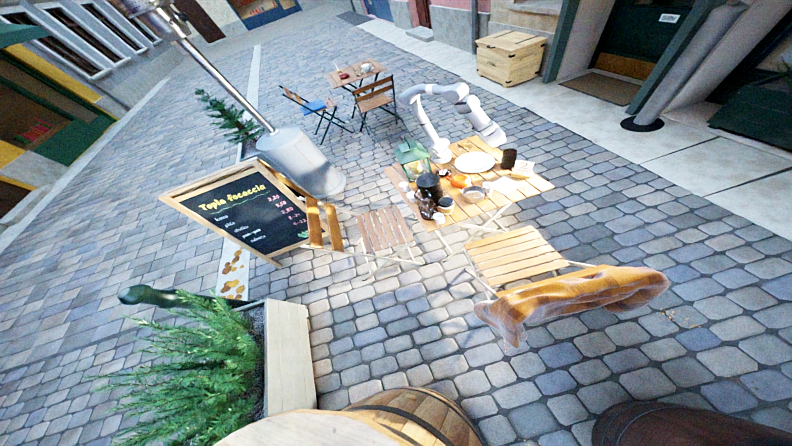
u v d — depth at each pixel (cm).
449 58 395.0
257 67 700.7
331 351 148.2
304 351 142.7
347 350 146.7
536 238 117.4
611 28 238.1
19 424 168.2
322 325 160.0
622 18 226.1
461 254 168.3
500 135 99.7
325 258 195.0
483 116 96.1
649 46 219.5
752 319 111.6
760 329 108.8
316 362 146.4
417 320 147.9
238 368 102.4
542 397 112.6
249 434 49.7
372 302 162.3
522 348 125.9
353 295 168.3
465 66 360.5
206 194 142.2
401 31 569.3
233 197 147.9
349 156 282.1
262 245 180.0
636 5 213.2
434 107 306.0
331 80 269.2
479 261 116.6
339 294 172.1
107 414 157.4
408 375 130.6
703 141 178.9
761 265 123.4
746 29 151.0
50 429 160.2
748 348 106.0
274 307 139.8
